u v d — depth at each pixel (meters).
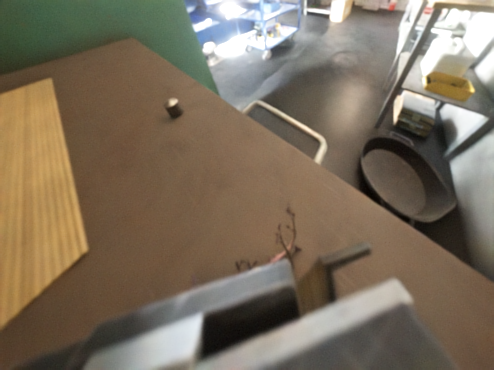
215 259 0.132
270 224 0.149
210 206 0.161
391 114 1.183
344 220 0.150
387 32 2.457
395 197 0.773
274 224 0.149
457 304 0.113
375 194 0.760
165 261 0.132
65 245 0.139
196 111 0.263
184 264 0.131
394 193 0.786
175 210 0.159
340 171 0.876
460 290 0.118
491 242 0.556
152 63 0.392
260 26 2.308
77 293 0.120
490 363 0.096
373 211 0.155
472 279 0.121
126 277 0.126
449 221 0.702
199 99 0.286
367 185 0.819
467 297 0.115
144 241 0.142
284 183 0.176
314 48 2.076
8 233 0.146
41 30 0.396
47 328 0.109
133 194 0.171
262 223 0.150
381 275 0.124
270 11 1.784
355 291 0.118
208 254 0.135
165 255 0.135
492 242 0.553
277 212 0.156
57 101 0.290
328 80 1.528
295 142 1.020
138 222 0.152
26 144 0.218
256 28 2.292
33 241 0.141
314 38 2.335
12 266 0.130
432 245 0.136
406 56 1.116
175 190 0.173
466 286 0.119
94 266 0.131
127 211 0.159
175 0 0.619
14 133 0.233
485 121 0.714
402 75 0.826
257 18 1.655
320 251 0.135
